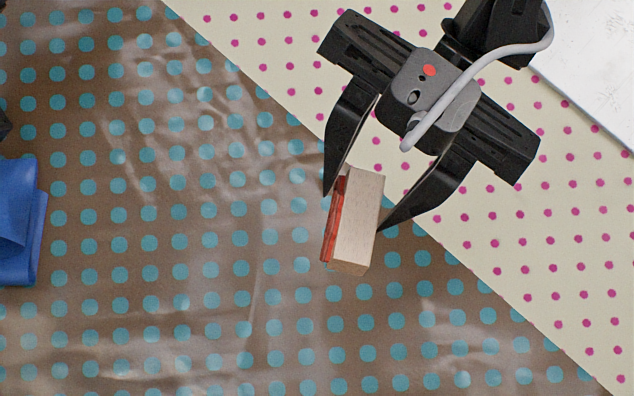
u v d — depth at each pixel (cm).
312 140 111.3
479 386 106.6
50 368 106.9
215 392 106.5
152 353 107.2
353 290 108.4
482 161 81.9
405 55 82.6
